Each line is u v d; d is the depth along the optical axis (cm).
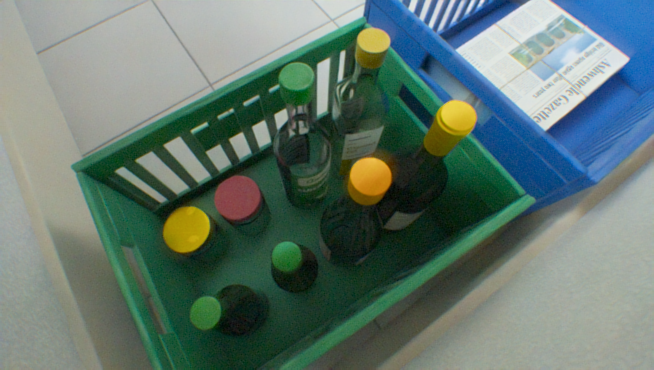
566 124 60.7
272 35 71.1
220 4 74.8
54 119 59.1
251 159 56.5
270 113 48.6
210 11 74.1
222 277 51.7
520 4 71.8
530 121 34.0
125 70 68.4
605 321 17.4
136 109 64.8
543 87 55.5
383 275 51.5
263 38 70.8
